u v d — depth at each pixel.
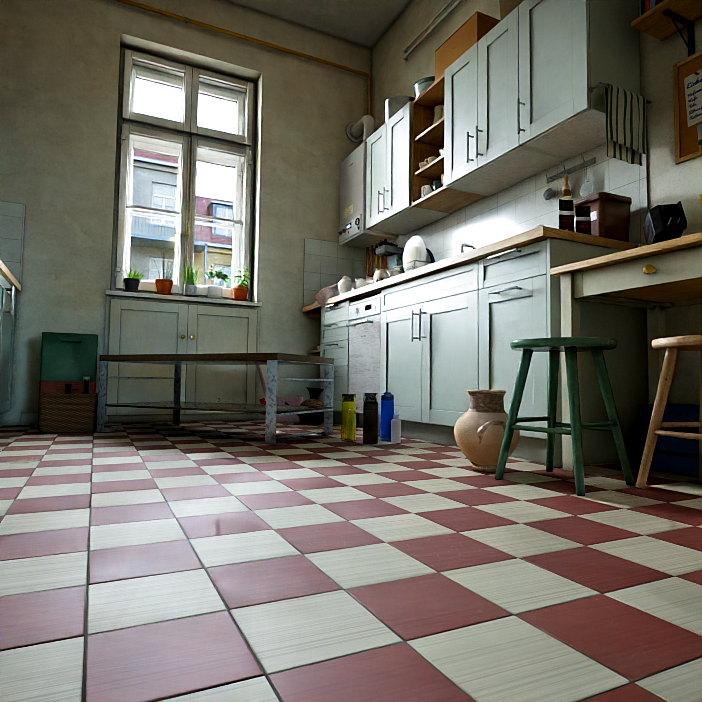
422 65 3.924
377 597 0.755
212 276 3.954
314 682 0.540
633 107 2.178
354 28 4.427
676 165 2.153
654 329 2.103
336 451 2.318
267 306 4.155
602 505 1.348
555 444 1.960
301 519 1.173
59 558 0.900
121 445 2.428
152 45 3.904
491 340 2.281
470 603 0.738
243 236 4.230
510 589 0.790
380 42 4.546
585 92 2.164
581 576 0.847
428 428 2.774
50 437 2.714
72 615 0.684
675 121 2.149
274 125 4.253
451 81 3.010
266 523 1.143
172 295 3.993
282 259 4.229
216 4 4.089
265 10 4.226
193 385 3.838
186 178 4.045
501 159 2.659
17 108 3.463
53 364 3.101
